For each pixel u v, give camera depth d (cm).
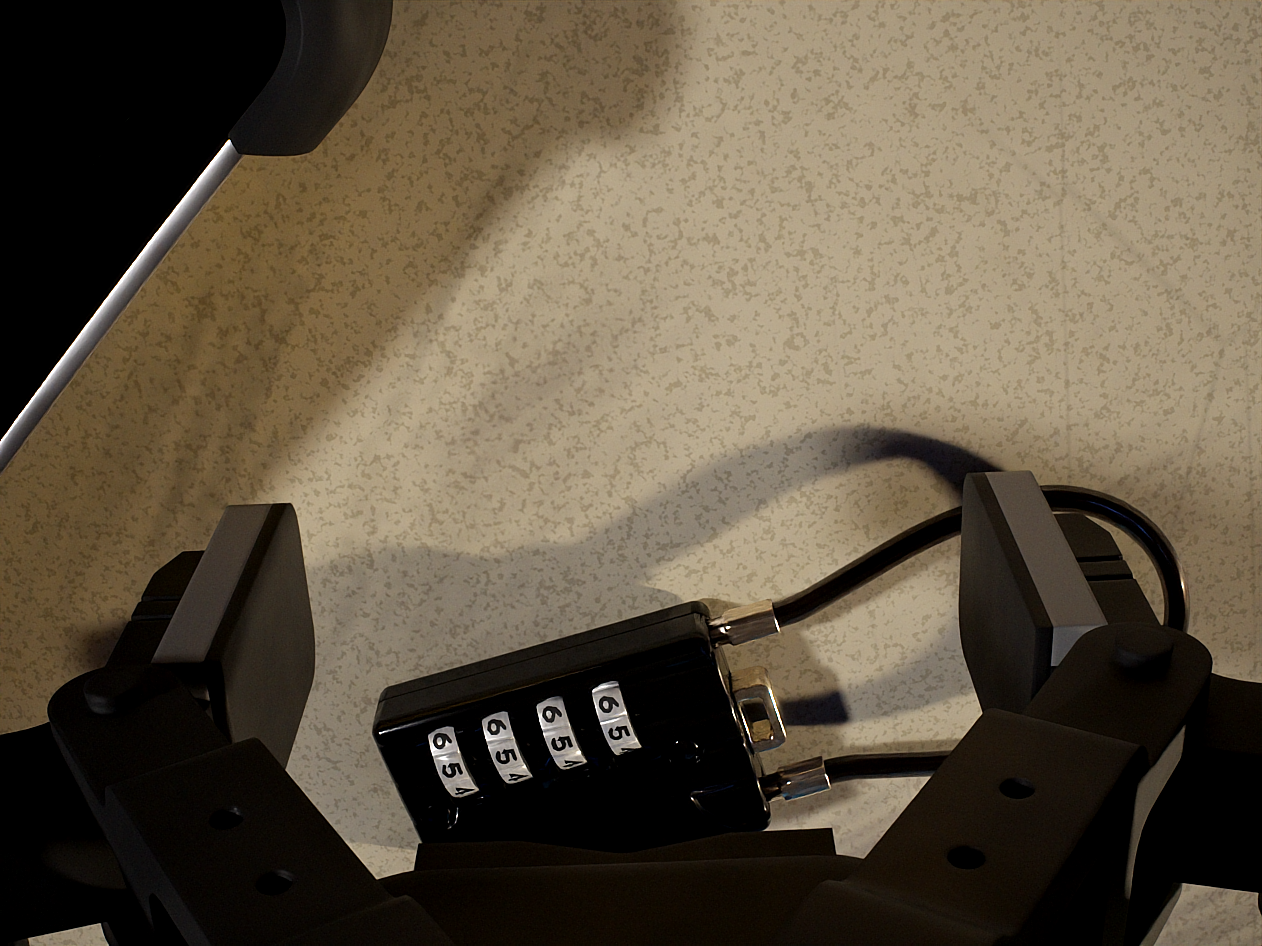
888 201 24.1
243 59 19.9
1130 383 25.3
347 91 19.9
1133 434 25.6
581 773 26.6
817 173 24.0
